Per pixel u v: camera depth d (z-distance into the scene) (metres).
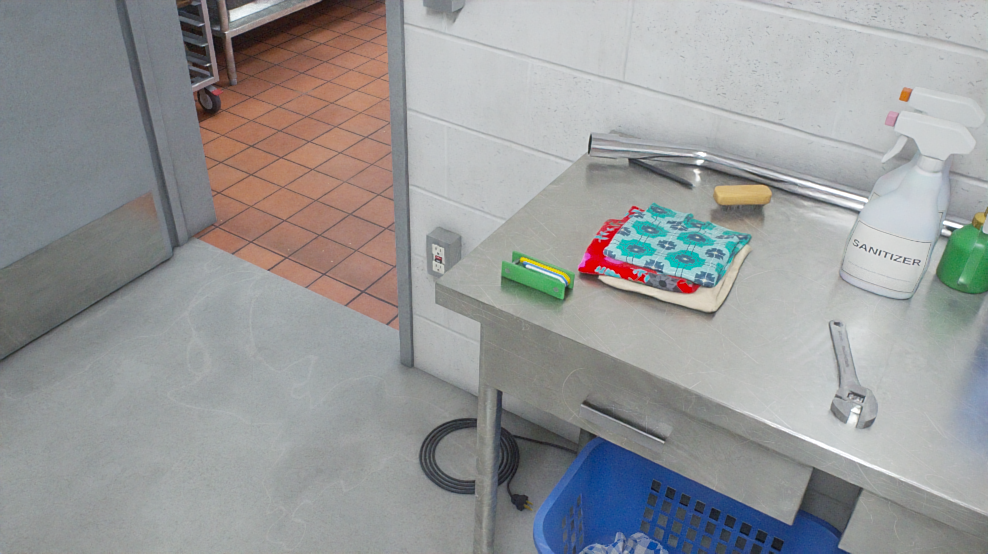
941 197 1.264
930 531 1.050
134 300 2.631
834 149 1.479
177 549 1.931
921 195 1.182
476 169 1.942
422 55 1.863
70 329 2.515
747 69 1.492
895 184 1.286
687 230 1.366
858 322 1.227
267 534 1.971
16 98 2.165
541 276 1.244
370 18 4.605
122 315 2.573
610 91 1.658
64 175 2.358
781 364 1.150
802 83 1.453
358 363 2.439
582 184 1.511
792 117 1.491
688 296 1.234
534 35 1.687
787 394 1.104
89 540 1.942
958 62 1.310
